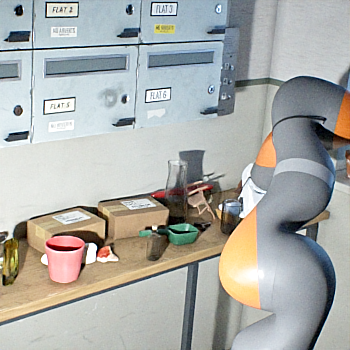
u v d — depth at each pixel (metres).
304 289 1.446
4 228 2.142
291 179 1.565
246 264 1.476
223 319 2.980
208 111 2.180
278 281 1.448
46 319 2.349
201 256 2.214
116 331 2.581
